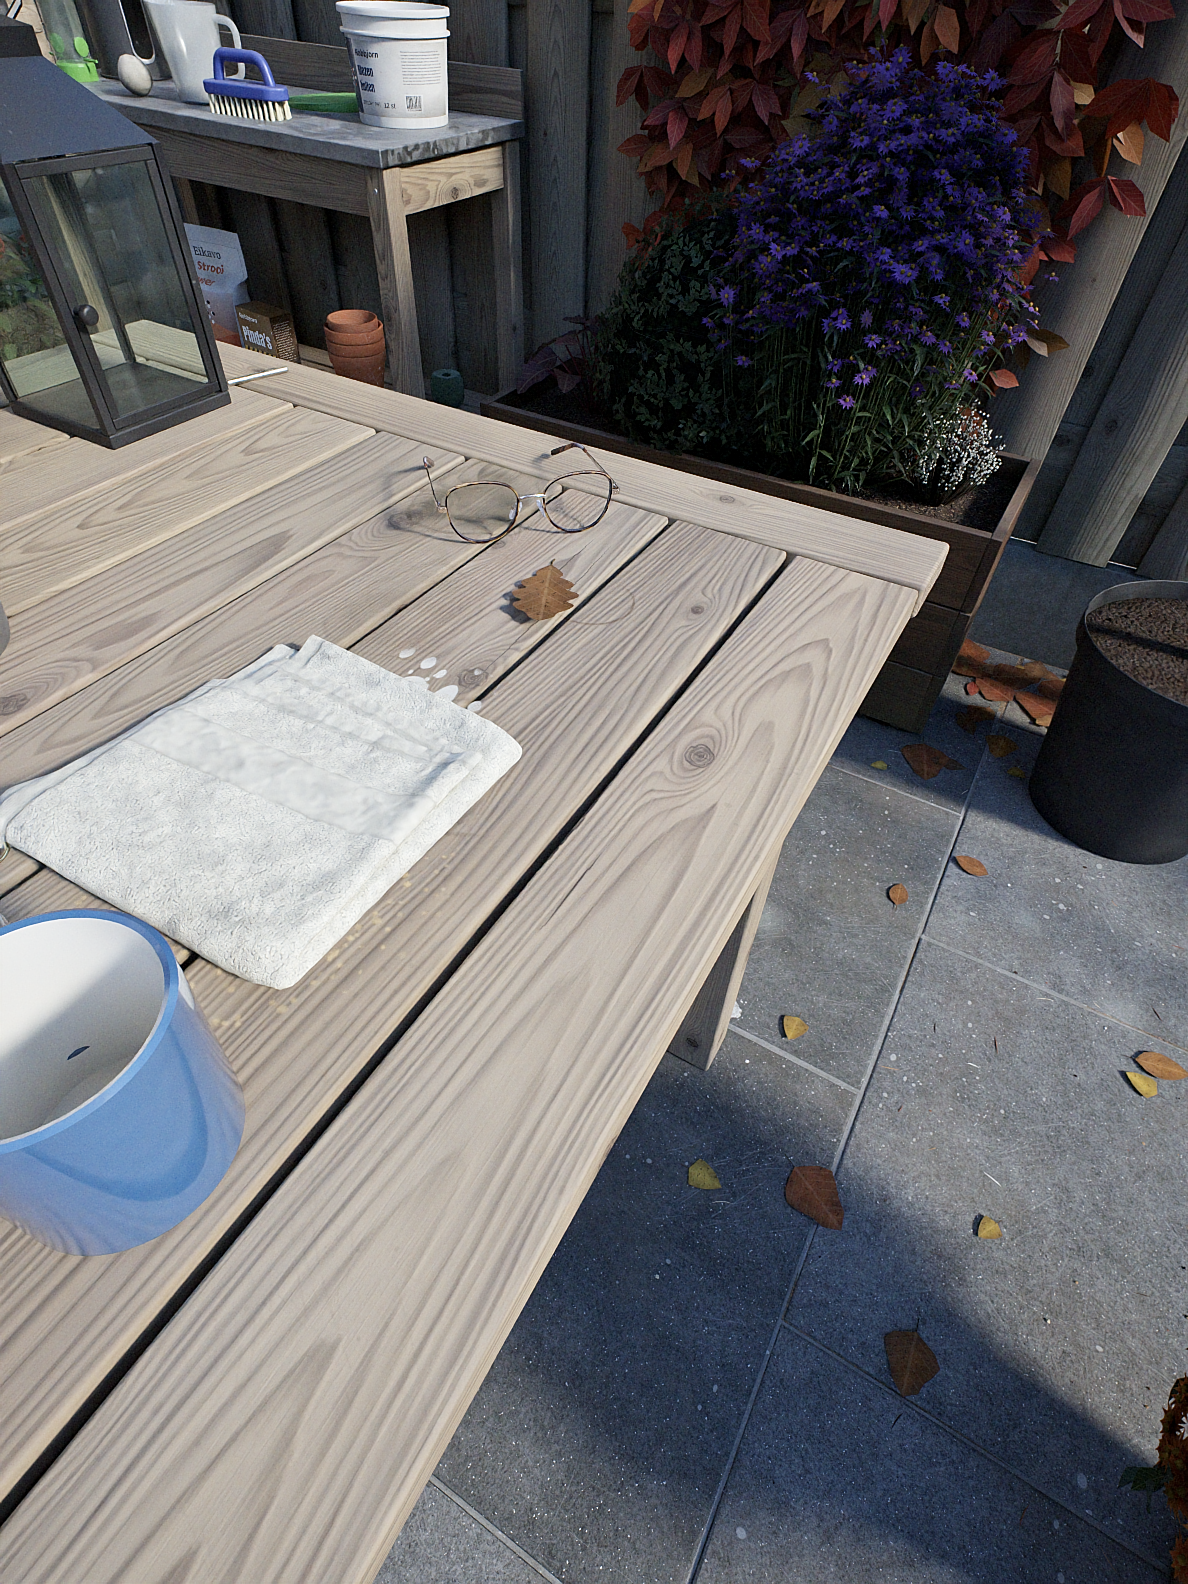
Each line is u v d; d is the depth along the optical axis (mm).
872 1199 1018
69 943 277
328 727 454
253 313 1883
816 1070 1132
